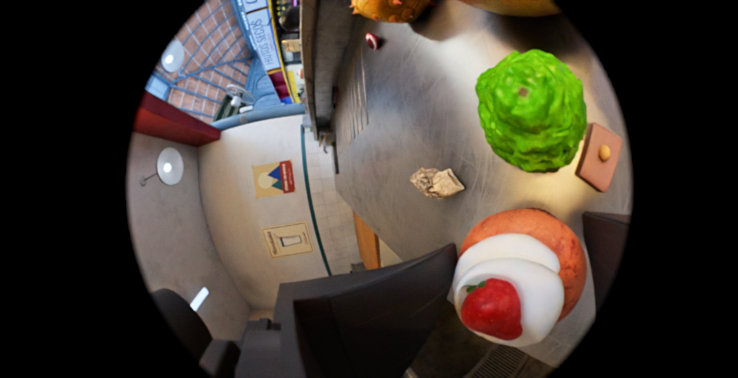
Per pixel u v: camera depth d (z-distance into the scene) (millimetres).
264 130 1110
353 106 388
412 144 166
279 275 1245
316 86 647
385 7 61
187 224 474
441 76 99
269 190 1195
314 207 1420
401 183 205
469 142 94
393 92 179
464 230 110
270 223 1213
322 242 1475
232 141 939
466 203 106
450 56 80
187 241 419
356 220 1214
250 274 1063
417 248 187
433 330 633
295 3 1030
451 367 291
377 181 294
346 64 421
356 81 330
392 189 235
